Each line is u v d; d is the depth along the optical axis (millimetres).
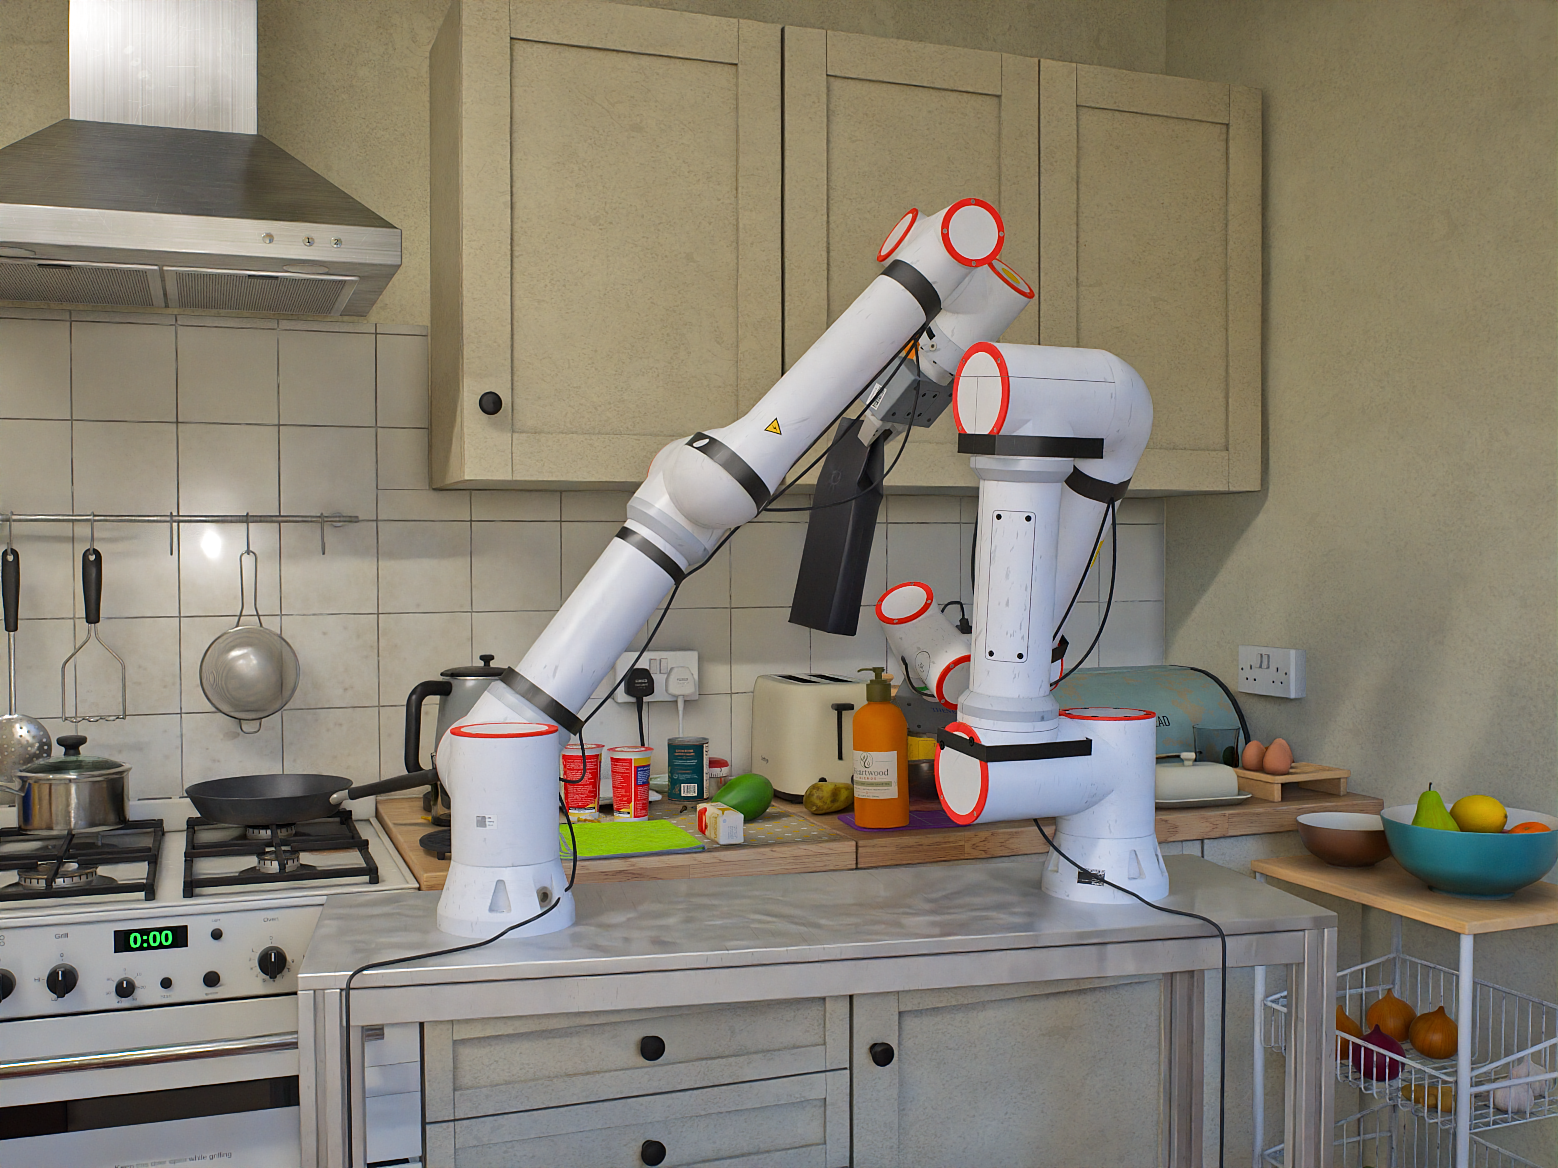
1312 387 2630
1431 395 2373
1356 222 2522
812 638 2766
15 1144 1774
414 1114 1942
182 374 2371
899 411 1963
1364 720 2522
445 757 1736
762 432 1702
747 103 2352
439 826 2252
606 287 2288
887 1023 2185
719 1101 2096
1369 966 2515
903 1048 2204
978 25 2862
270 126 2414
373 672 2489
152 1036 1826
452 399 2296
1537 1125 2192
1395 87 2432
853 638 2795
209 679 2320
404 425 2496
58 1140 1791
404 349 2492
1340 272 2560
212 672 2314
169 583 2373
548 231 2254
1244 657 2761
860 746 2214
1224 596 2868
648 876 2029
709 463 1711
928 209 2477
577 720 1792
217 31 2152
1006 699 1695
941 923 1653
